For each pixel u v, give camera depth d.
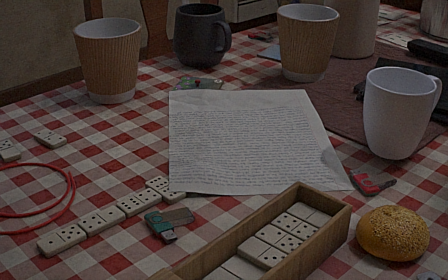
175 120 0.786
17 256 0.522
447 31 1.123
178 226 0.575
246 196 0.626
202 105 0.828
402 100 0.635
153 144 0.726
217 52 0.941
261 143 0.732
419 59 1.025
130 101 0.840
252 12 3.263
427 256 0.536
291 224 0.535
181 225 0.577
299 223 0.537
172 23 3.079
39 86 2.590
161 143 0.729
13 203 0.600
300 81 0.906
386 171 0.678
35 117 0.788
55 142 0.708
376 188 0.628
